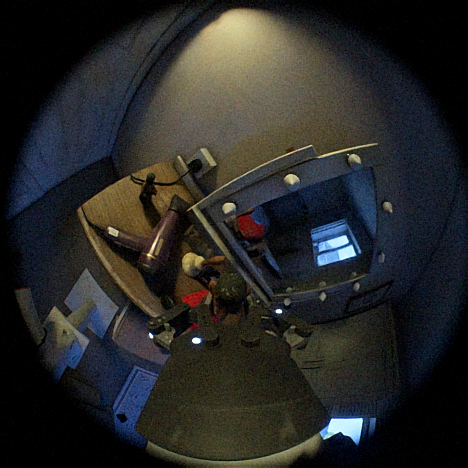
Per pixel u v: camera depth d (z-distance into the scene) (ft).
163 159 1.534
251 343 0.187
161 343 0.174
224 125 1.065
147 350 0.894
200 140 1.244
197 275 1.382
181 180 1.511
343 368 0.886
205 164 1.311
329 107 0.531
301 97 0.589
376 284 1.433
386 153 0.427
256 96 0.738
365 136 0.510
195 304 1.137
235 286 0.325
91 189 1.304
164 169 1.291
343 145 0.752
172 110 0.970
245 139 1.123
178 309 0.316
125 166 1.874
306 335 0.213
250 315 0.309
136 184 0.946
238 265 1.780
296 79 0.420
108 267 0.567
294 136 0.939
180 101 0.864
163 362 0.948
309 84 0.412
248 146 1.165
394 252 0.928
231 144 1.199
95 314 0.771
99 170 1.460
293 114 0.776
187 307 0.342
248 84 0.631
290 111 0.763
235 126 1.049
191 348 0.164
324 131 0.763
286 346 0.181
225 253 1.636
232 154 1.271
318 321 3.014
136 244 0.781
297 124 0.839
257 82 0.589
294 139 0.960
